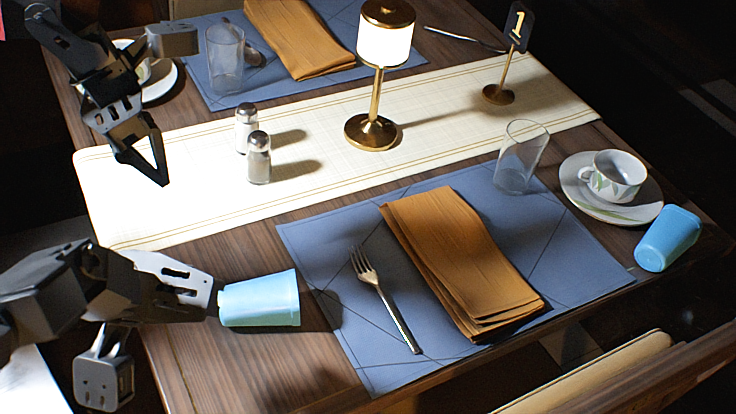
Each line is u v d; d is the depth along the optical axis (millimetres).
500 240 1031
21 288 449
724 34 2580
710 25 2488
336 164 1113
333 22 1418
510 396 1153
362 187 1080
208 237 976
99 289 572
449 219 1031
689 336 1887
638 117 2599
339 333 882
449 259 971
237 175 1070
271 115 1183
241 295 847
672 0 2267
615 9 2153
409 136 1184
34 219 1930
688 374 770
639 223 1066
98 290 572
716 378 1799
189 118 1156
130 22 1868
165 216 994
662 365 755
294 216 1023
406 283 953
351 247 989
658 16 2292
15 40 1751
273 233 994
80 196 2009
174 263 635
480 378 1170
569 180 1127
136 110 636
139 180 1039
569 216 1081
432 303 933
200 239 972
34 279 461
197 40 683
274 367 841
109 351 600
